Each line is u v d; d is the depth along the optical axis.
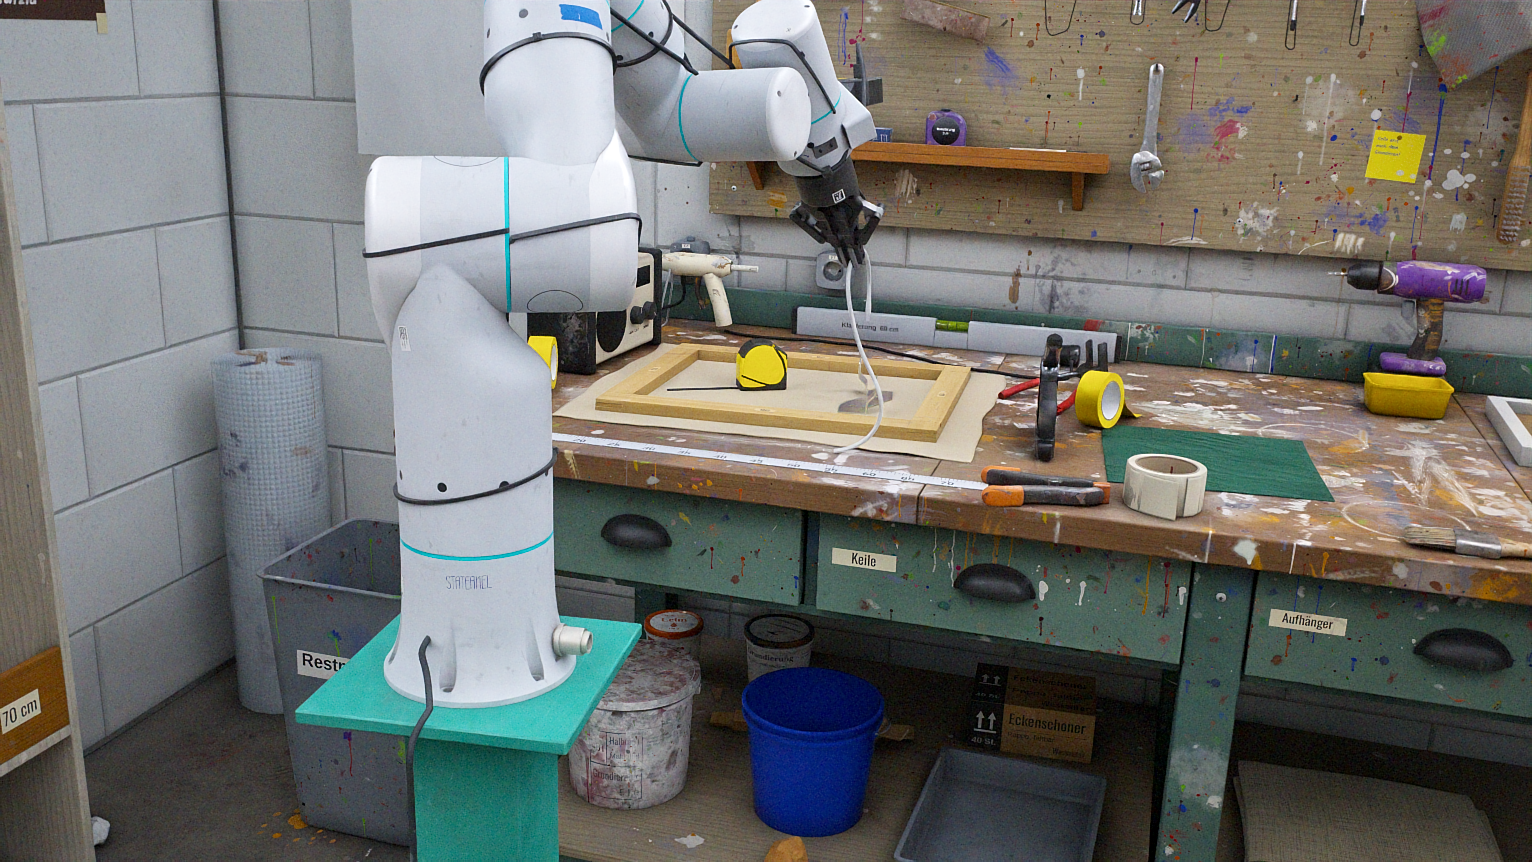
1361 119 2.181
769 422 1.914
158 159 2.680
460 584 1.061
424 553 1.063
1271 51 2.195
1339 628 1.592
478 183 0.998
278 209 2.866
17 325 1.911
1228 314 2.353
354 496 3.000
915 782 2.226
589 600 2.888
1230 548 1.555
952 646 2.669
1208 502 1.658
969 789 2.203
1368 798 2.124
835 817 2.059
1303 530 1.571
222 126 2.854
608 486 1.834
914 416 1.926
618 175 1.024
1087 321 2.399
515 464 1.050
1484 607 1.539
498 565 1.064
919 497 1.652
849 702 2.182
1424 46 2.128
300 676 2.358
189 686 2.950
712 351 2.286
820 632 2.746
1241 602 1.622
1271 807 2.092
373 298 1.017
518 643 1.088
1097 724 2.437
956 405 2.062
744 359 2.084
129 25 2.569
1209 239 2.297
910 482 1.697
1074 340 2.385
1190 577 1.631
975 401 2.087
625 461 1.757
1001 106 2.342
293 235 2.873
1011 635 1.717
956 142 2.316
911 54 2.364
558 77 1.045
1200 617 1.642
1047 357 1.834
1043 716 2.299
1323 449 1.898
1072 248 2.402
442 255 0.990
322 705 1.068
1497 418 2.023
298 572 2.432
